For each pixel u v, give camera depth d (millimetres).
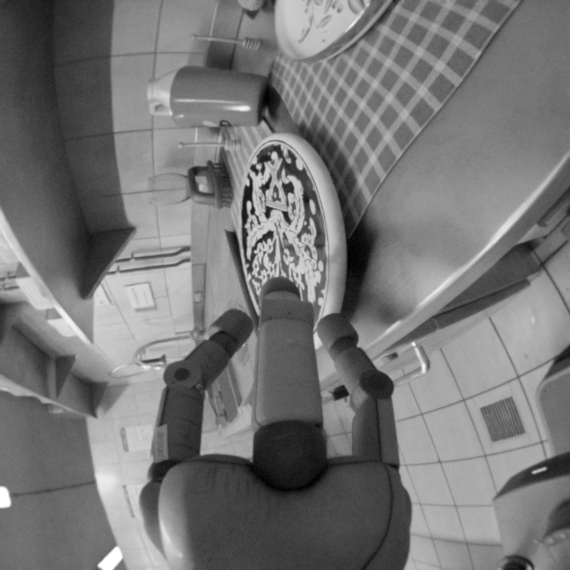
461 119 103
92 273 666
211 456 66
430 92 113
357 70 159
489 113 87
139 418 1948
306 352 90
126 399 2000
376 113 156
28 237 331
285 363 84
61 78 337
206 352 146
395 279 170
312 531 50
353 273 212
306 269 240
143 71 422
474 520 775
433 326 352
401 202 155
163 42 383
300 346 91
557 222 520
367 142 170
